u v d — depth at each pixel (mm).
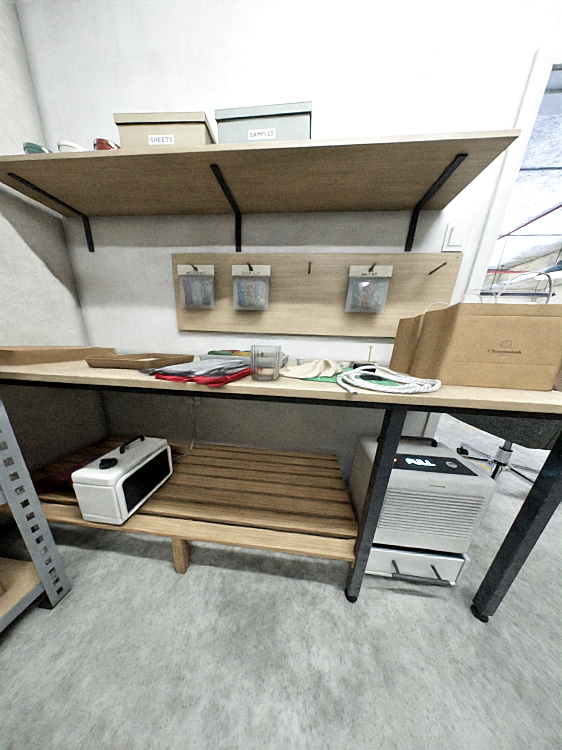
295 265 730
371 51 572
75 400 888
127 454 609
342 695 391
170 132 498
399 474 495
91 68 645
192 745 338
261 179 560
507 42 542
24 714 359
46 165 541
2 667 409
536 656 451
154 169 541
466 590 569
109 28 614
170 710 368
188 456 898
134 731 348
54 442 824
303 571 601
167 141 503
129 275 817
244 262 744
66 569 583
